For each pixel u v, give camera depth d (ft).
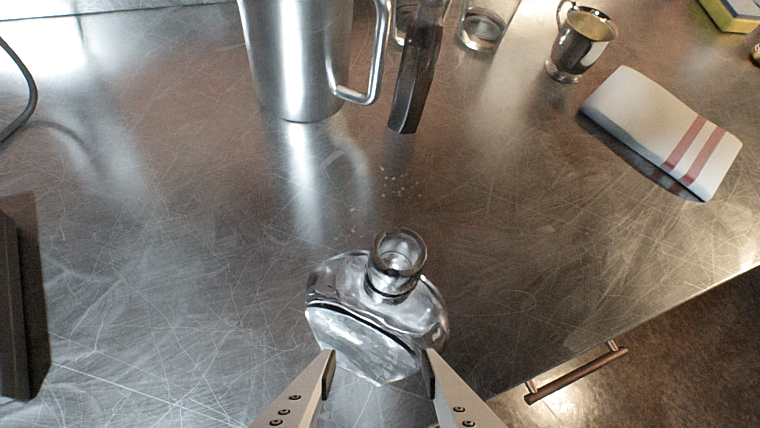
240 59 1.638
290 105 1.465
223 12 1.744
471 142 1.661
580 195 1.637
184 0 1.697
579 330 1.358
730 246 1.660
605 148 1.792
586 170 1.708
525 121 1.778
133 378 1.057
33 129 1.329
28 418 0.979
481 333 1.290
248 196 1.361
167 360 1.091
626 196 1.682
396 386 1.168
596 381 4.525
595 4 2.335
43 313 1.088
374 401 1.139
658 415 4.476
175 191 1.321
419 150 1.591
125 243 1.214
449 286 1.345
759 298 5.496
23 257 1.143
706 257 1.609
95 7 1.589
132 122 1.410
